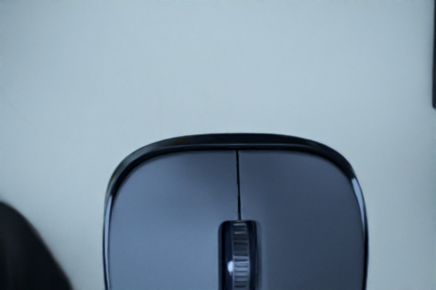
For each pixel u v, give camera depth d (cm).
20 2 40.5
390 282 49.1
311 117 44.7
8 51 41.2
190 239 22.1
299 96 44.2
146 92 42.9
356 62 43.9
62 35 41.3
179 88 43.1
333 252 22.7
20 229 43.9
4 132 42.7
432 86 44.9
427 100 45.3
